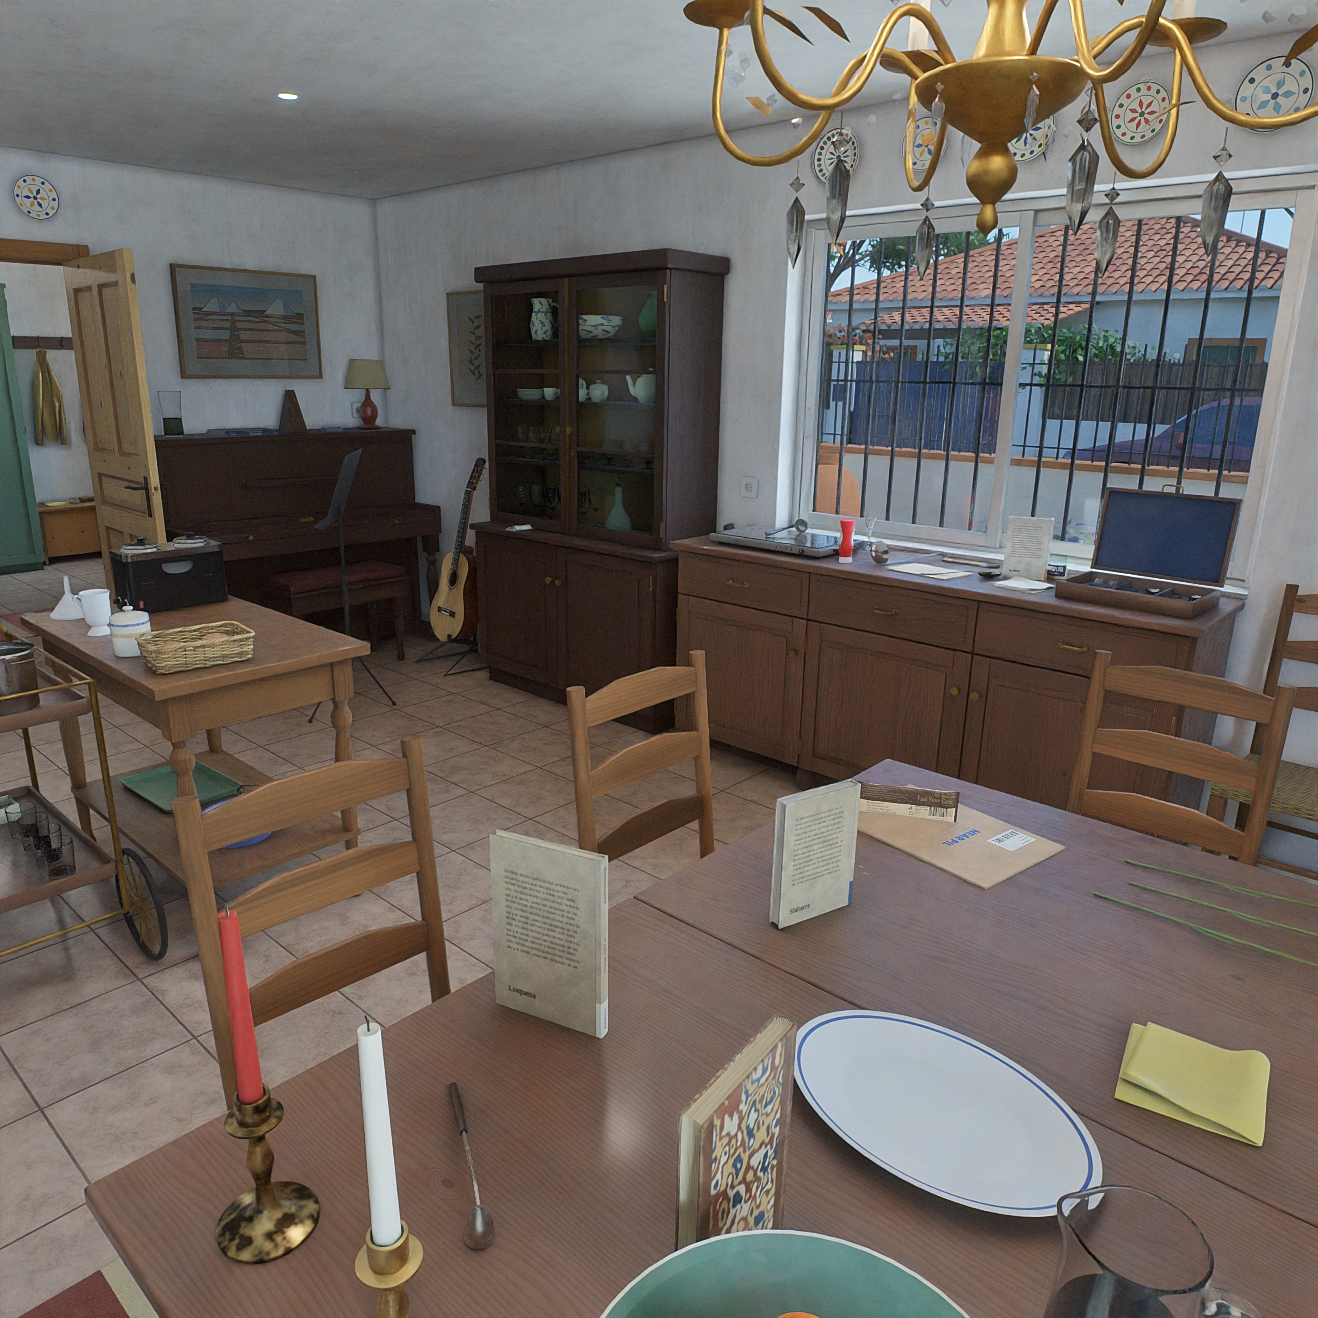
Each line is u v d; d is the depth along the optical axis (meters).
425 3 2.582
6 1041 2.298
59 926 2.782
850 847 1.476
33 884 2.458
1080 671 2.932
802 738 3.692
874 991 1.295
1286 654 2.893
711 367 4.140
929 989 1.300
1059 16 2.593
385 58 3.046
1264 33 2.665
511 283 4.439
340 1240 0.907
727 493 4.310
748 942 1.404
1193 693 1.981
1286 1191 0.973
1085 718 2.124
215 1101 2.126
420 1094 1.097
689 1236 0.789
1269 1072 1.145
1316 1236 0.920
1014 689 3.086
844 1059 1.152
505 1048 1.175
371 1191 0.720
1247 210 2.944
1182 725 2.791
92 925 2.791
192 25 2.749
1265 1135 1.047
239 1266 0.877
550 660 4.664
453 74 3.208
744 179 3.928
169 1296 0.846
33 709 2.394
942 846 1.692
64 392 8.054
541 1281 0.870
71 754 3.130
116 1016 2.399
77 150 4.335
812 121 3.677
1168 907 1.509
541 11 2.634
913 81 1.174
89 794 3.132
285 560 5.283
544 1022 1.224
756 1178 0.852
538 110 3.645
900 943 1.406
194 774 3.297
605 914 1.155
